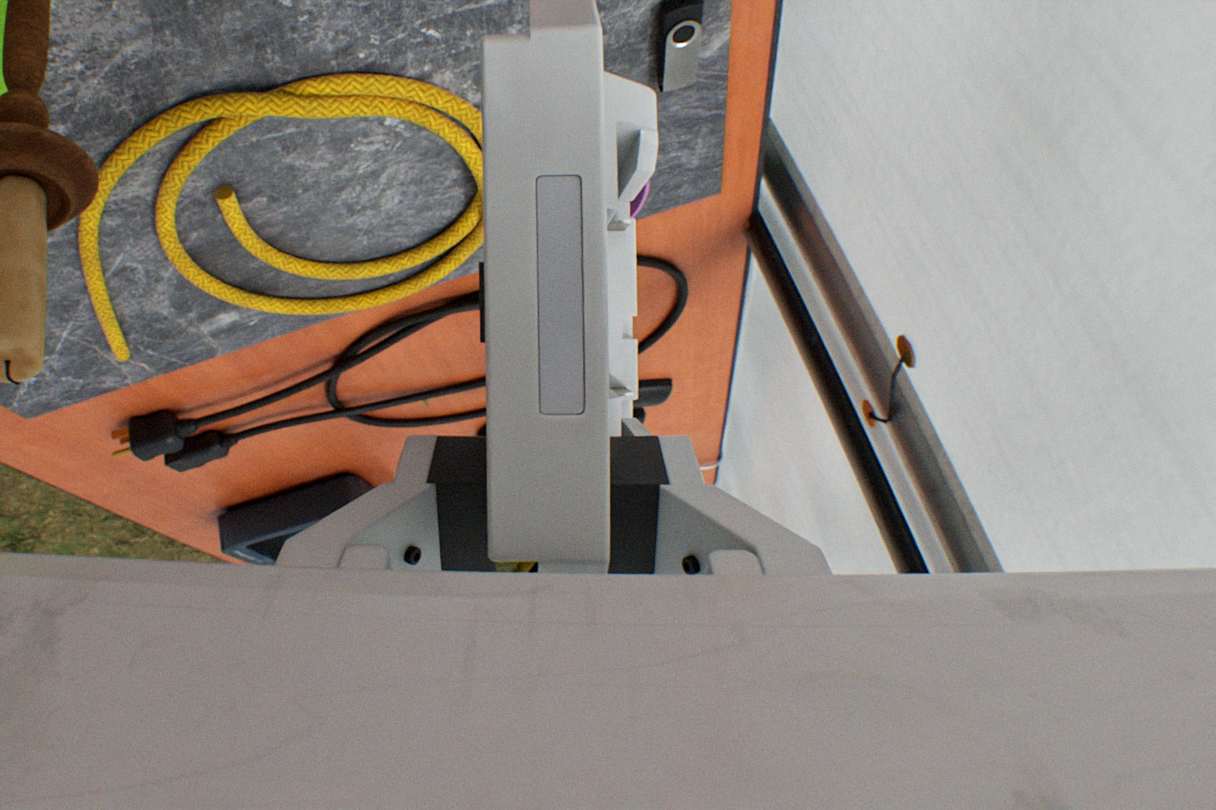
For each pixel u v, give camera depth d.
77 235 0.438
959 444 0.428
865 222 0.465
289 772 0.065
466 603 0.083
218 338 0.555
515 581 0.087
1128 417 0.281
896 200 0.417
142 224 0.442
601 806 0.061
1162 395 0.259
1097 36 0.239
